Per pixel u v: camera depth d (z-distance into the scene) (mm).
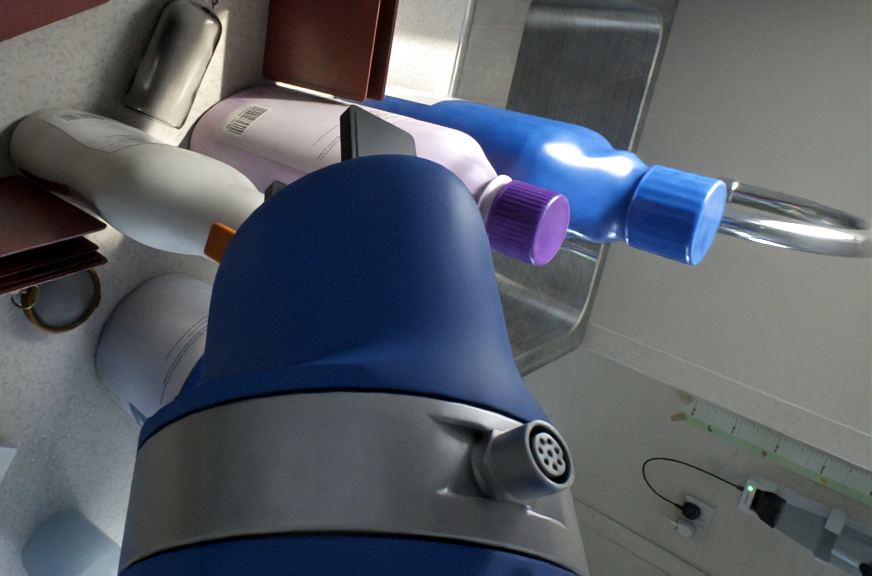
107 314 484
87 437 502
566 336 1125
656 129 1088
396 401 104
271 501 97
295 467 99
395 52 620
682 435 2036
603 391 2184
